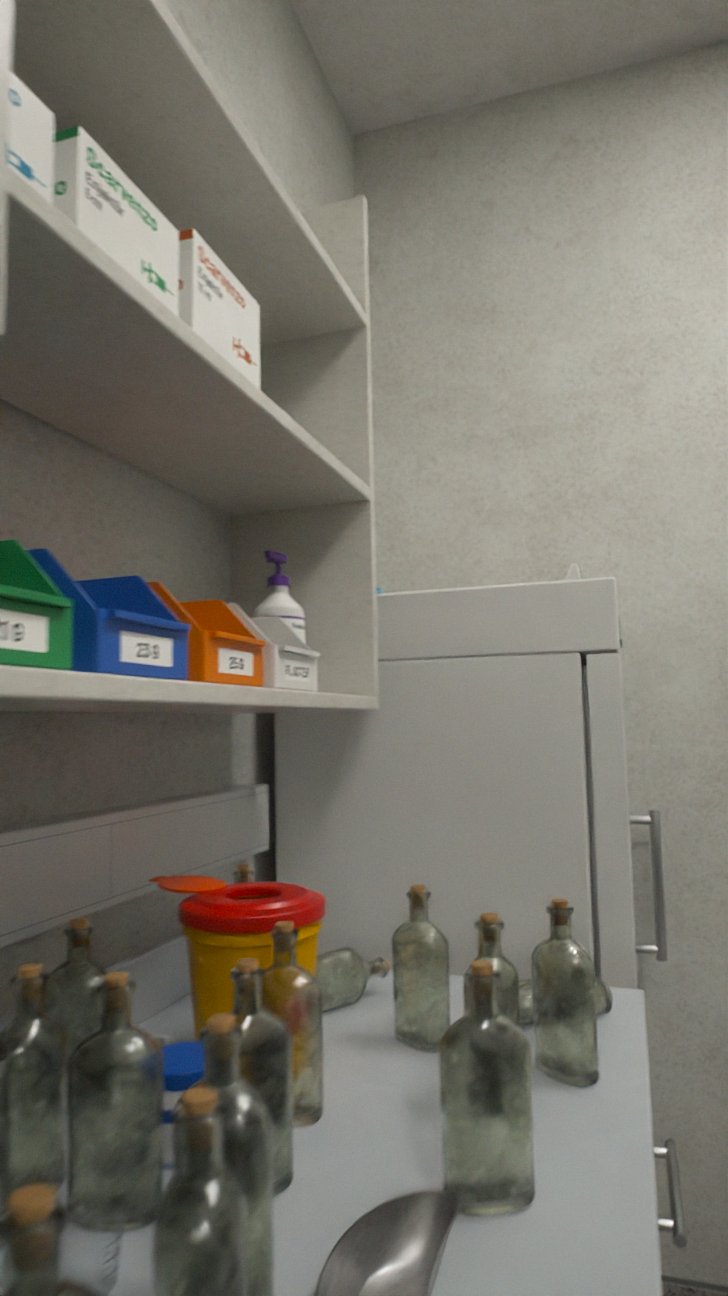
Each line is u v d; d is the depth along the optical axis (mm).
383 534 2003
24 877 779
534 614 1237
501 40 1832
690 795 1730
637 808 1762
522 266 1948
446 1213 550
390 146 2088
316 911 847
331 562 1256
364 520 1244
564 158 1938
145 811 980
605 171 1903
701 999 1689
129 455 1016
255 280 1134
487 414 1945
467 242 1998
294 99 1717
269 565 1289
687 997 1698
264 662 908
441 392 1986
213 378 796
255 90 1520
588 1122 724
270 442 980
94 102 801
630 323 1855
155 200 955
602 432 1854
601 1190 618
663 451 1808
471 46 1848
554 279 1920
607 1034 926
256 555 1298
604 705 1192
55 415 881
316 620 1255
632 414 1836
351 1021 984
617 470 1837
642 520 1810
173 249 808
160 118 825
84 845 867
